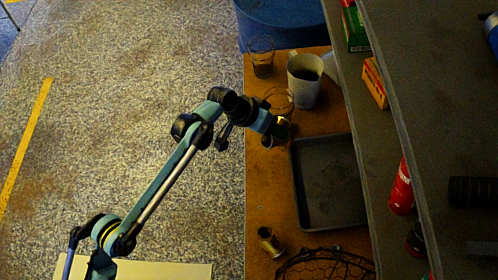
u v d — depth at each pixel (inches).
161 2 138.31
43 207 88.58
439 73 21.33
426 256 22.93
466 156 17.26
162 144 96.17
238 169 87.11
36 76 122.99
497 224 14.45
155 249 76.86
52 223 85.09
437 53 22.41
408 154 18.75
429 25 24.19
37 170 96.81
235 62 111.31
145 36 126.93
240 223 77.64
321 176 45.83
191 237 77.45
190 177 88.04
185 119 33.01
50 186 92.67
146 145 96.83
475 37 22.51
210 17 127.48
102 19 137.84
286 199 44.87
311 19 67.29
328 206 42.82
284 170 47.75
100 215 31.57
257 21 69.06
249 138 52.31
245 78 60.12
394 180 25.75
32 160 99.40
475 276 13.24
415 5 25.80
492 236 14.16
